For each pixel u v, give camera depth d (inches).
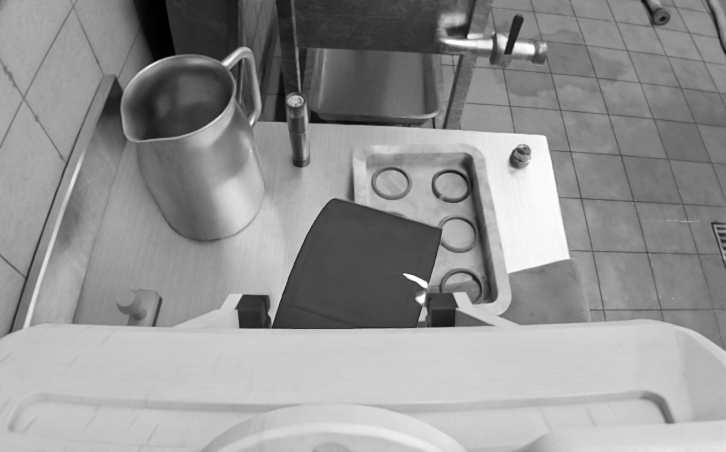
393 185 26.86
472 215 26.03
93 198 24.15
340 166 27.56
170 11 25.69
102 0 25.25
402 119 63.41
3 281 18.57
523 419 4.17
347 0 47.94
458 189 26.82
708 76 85.44
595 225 67.76
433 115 62.32
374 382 4.60
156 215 25.50
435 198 26.50
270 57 77.73
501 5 90.81
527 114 77.22
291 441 3.16
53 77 21.46
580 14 91.30
